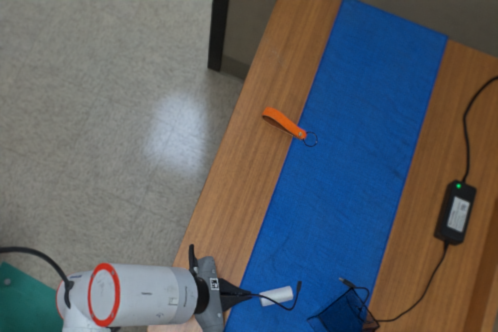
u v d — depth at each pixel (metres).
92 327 0.725
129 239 1.717
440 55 1.038
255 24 1.547
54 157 1.778
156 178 1.767
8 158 1.775
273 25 1.048
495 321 0.860
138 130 1.807
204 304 0.757
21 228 1.719
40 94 1.832
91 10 1.913
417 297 0.926
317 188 0.968
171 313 0.703
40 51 1.871
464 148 0.994
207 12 1.920
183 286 0.714
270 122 0.997
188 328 0.906
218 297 0.784
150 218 1.735
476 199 0.970
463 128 1.000
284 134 0.994
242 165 0.978
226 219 0.953
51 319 1.639
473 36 1.241
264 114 0.976
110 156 1.783
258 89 1.015
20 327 1.632
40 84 1.841
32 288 1.660
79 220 1.729
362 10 1.058
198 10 1.921
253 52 1.681
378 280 0.932
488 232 0.951
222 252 0.939
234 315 0.912
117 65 1.863
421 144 0.994
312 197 0.964
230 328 0.906
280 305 0.845
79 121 1.811
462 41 1.270
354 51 1.036
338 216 0.957
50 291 1.659
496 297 0.868
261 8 1.471
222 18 1.568
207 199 0.961
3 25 1.892
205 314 0.766
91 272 0.739
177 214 1.739
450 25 1.241
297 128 0.986
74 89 1.838
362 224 0.954
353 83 1.020
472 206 0.936
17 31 1.888
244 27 1.583
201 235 0.945
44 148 1.785
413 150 0.989
